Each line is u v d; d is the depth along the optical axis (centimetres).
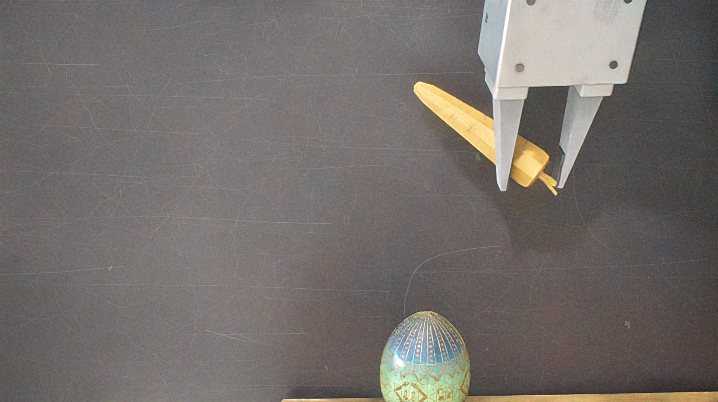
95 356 100.3
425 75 91.6
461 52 90.9
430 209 96.0
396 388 87.9
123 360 100.6
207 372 101.3
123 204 94.9
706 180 95.8
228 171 94.1
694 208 96.8
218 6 88.9
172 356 100.6
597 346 101.6
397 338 88.3
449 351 87.3
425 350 86.8
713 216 97.1
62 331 99.3
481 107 92.7
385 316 99.7
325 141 93.4
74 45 89.7
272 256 97.2
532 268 98.4
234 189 94.8
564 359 102.0
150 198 94.8
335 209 95.7
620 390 103.4
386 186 95.1
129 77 90.8
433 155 94.2
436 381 86.9
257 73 91.0
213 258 97.1
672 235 97.7
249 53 90.4
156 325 99.3
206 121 92.4
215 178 94.3
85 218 95.3
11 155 93.0
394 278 98.4
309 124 92.8
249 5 88.9
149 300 98.4
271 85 91.5
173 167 93.8
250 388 102.1
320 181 94.7
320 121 92.7
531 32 77.3
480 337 100.8
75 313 98.6
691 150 94.8
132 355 100.4
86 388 101.5
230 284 98.1
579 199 96.1
